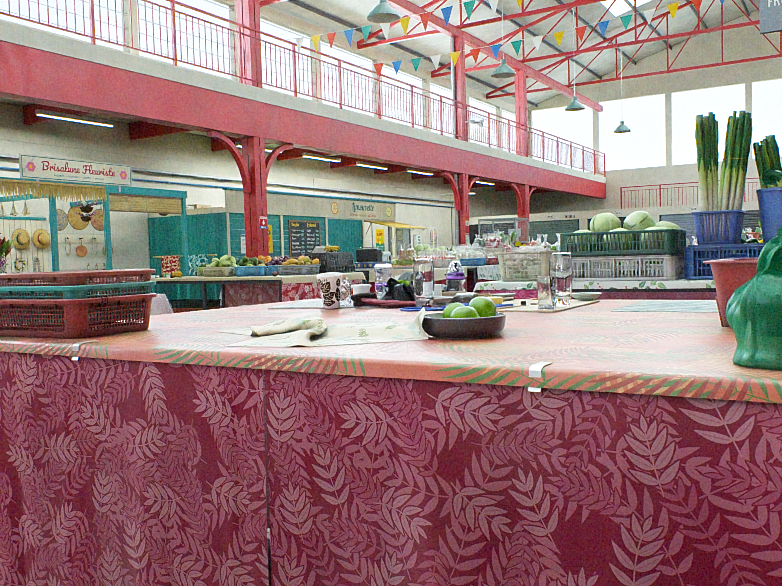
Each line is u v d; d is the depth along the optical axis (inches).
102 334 70.30
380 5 457.89
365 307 97.84
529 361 45.61
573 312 80.84
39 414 66.54
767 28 186.32
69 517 65.20
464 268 440.64
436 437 46.51
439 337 60.32
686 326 63.09
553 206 1370.36
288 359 52.02
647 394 39.74
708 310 77.83
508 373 43.82
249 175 553.05
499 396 44.37
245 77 549.68
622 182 1305.96
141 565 60.59
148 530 60.19
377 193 933.51
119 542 62.06
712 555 39.01
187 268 517.96
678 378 39.14
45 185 427.06
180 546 58.85
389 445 48.41
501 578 45.21
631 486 40.50
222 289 415.51
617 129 933.55
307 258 345.00
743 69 1200.70
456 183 842.98
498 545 45.20
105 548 63.14
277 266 347.27
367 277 538.55
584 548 41.94
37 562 67.98
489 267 456.28
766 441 37.42
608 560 41.17
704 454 38.82
